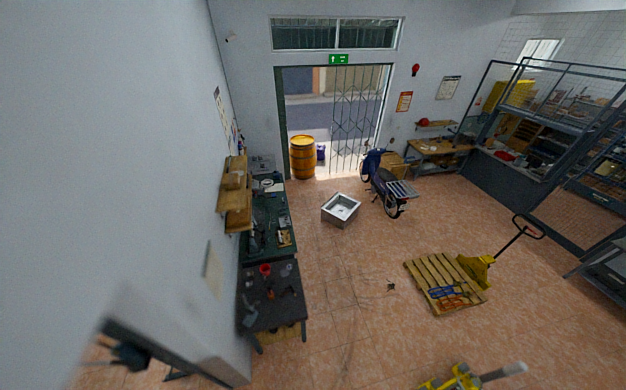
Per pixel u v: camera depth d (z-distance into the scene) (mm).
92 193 631
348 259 3343
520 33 3985
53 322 480
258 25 3025
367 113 8900
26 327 431
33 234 466
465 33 3754
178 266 1065
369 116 8607
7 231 423
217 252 1706
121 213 734
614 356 2376
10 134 451
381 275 3132
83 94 650
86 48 688
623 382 2202
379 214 4143
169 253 1000
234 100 3582
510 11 3693
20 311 425
